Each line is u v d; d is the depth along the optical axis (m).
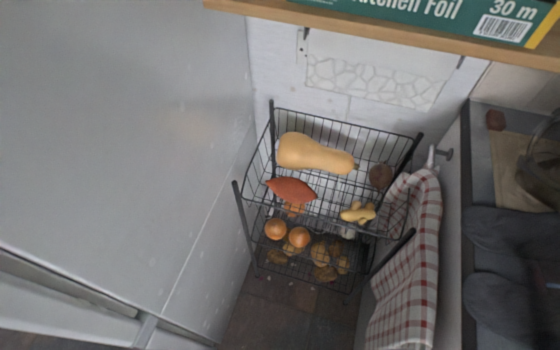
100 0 0.290
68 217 0.318
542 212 0.525
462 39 0.363
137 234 0.448
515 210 0.532
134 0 0.330
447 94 0.699
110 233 0.389
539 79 0.605
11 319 0.284
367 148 0.927
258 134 1.028
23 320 0.297
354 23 0.381
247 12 0.411
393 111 0.784
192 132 0.533
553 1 0.312
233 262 1.059
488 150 0.604
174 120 0.467
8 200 0.253
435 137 0.814
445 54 0.452
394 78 0.500
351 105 0.808
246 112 0.788
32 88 0.249
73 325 0.366
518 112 0.660
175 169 0.508
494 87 0.645
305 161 0.798
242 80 0.703
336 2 0.385
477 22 0.352
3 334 1.236
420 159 0.899
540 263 0.484
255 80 0.834
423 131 0.809
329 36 0.479
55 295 0.330
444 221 0.650
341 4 0.385
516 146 0.609
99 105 0.320
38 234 0.289
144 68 0.373
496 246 0.498
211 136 0.615
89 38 0.289
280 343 1.229
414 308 0.533
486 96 0.667
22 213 0.268
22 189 0.263
